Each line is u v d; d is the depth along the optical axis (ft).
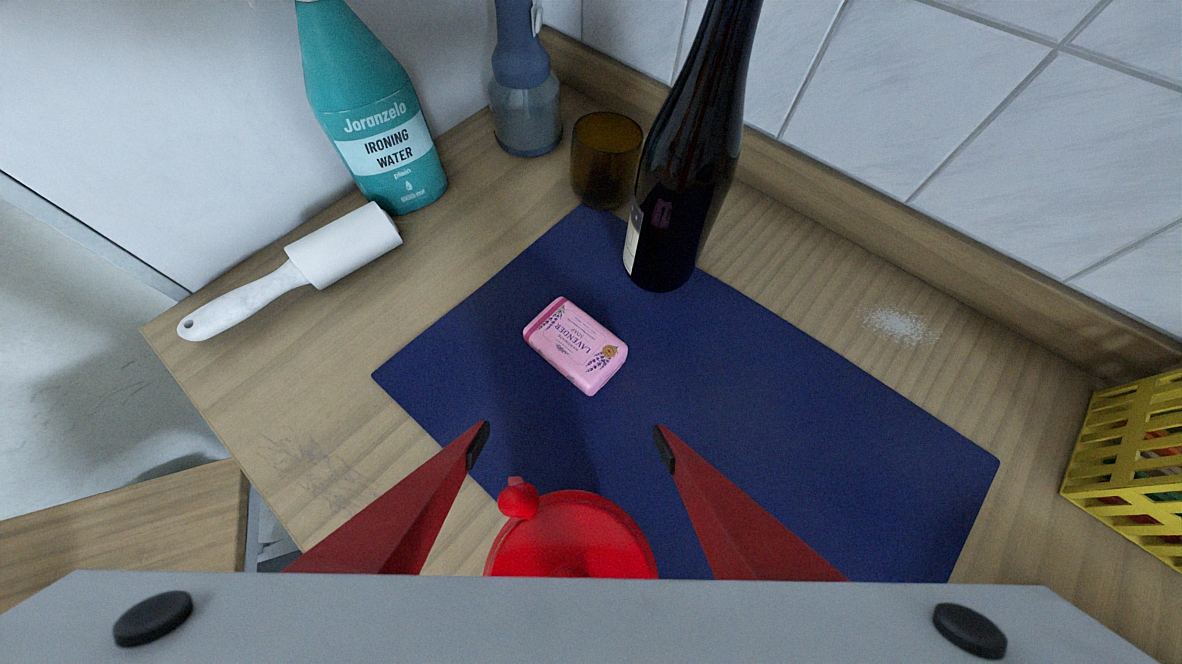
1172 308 1.107
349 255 1.369
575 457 1.173
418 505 0.347
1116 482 1.032
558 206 1.627
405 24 1.434
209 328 1.258
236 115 1.227
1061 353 1.328
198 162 1.226
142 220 1.207
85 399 2.615
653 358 1.316
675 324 1.373
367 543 0.294
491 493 1.127
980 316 1.407
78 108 0.988
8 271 2.017
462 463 0.463
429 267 1.487
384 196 1.490
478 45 1.697
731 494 0.380
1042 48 0.953
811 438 1.201
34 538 1.527
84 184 1.072
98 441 2.833
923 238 1.371
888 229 1.428
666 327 1.368
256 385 1.278
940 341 1.362
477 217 1.598
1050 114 1.015
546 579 0.171
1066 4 0.889
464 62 1.695
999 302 1.348
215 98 1.167
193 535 1.534
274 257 1.504
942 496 1.131
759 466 1.164
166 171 1.182
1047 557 1.074
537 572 0.441
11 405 2.345
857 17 1.133
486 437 0.560
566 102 1.926
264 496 1.130
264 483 1.146
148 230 1.232
